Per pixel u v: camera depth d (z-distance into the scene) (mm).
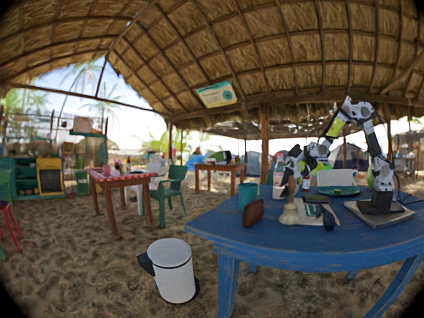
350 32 1148
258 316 407
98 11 1221
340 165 5282
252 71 2980
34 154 1415
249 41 2337
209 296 615
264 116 3386
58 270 362
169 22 2147
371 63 1366
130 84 4335
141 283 649
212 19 2102
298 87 2972
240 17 1851
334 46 1677
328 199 485
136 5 1688
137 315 354
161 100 4755
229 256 395
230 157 3436
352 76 1970
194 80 3733
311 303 379
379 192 244
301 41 1952
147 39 2690
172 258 575
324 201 477
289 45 2040
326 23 1362
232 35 2377
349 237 212
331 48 1749
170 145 5323
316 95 2734
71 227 1028
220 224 422
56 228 853
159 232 1489
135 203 2398
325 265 229
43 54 1057
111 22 1825
